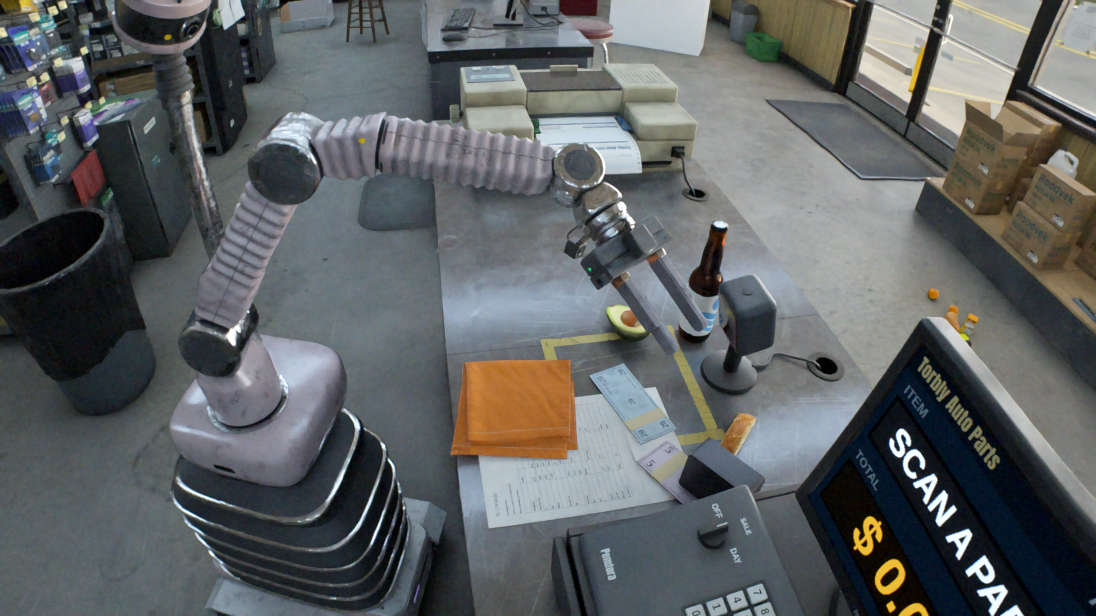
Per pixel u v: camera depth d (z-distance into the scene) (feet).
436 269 9.399
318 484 3.757
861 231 10.961
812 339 3.517
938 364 1.493
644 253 2.600
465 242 4.170
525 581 2.304
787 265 9.898
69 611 4.626
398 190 11.267
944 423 1.452
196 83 11.783
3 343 7.488
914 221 11.466
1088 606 0.987
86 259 5.573
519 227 4.344
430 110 14.605
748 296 2.871
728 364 3.189
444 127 2.573
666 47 19.841
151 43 2.443
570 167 2.636
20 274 6.019
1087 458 6.586
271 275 9.131
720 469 2.474
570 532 2.101
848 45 16.755
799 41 19.079
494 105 4.925
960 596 1.301
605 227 2.660
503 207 4.557
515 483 2.673
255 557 4.039
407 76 16.739
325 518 3.701
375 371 7.637
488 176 2.632
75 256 6.654
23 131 5.738
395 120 2.529
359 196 11.133
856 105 17.014
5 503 5.433
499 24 9.015
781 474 2.745
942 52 13.120
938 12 12.847
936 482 1.452
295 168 2.464
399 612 4.536
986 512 1.272
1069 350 8.118
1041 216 8.806
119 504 5.678
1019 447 1.207
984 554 1.254
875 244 10.621
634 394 3.117
